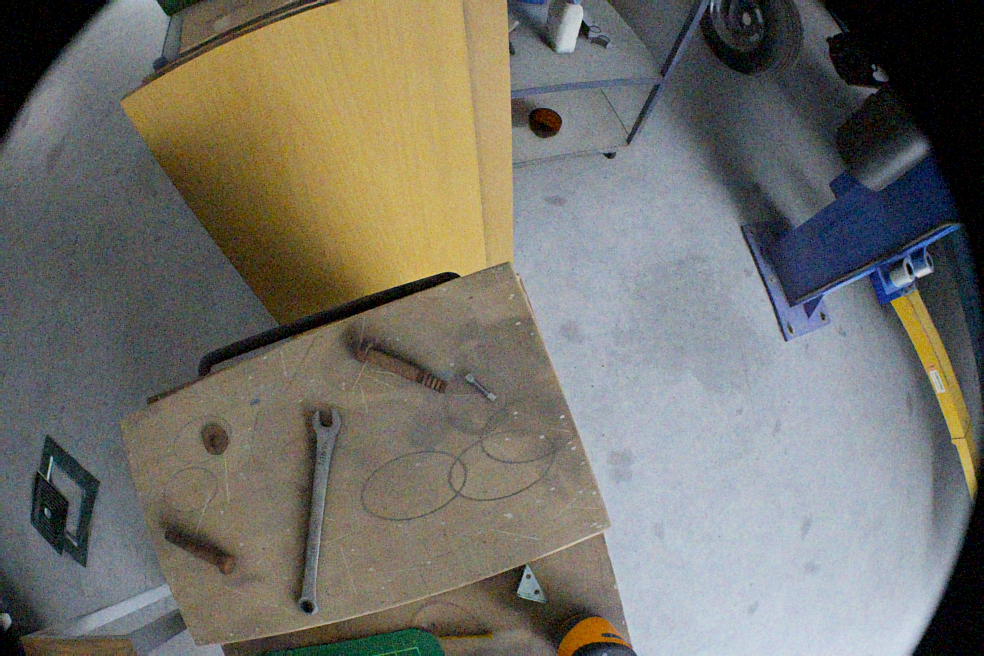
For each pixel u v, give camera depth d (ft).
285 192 3.242
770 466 4.951
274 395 1.411
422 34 2.368
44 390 5.060
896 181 2.609
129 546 4.801
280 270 4.007
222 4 2.062
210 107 2.316
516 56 3.632
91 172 5.540
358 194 3.524
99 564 4.749
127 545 4.802
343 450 1.391
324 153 3.043
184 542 1.307
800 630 4.639
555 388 1.415
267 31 1.993
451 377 1.418
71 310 5.215
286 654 1.500
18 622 4.501
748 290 5.233
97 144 5.624
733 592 4.753
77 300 5.234
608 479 4.949
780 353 5.131
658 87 3.788
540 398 1.411
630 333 5.152
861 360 5.127
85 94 5.861
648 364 5.108
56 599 4.630
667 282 5.233
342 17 2.089
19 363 5.116
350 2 2.005
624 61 3.647
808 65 5.934
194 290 5.225
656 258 5.270
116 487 4.900
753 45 4.953
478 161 3.689
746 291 5.231
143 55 5.924
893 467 4.915
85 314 5.203
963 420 3.477
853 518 4.834
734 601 4.736
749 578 4.771
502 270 1.461
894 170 2.257
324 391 1.413
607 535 4.871
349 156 3.147
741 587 4.759
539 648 1.519
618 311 5.183
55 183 5.552
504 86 3.022
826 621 4.636
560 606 1.541
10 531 4.743
